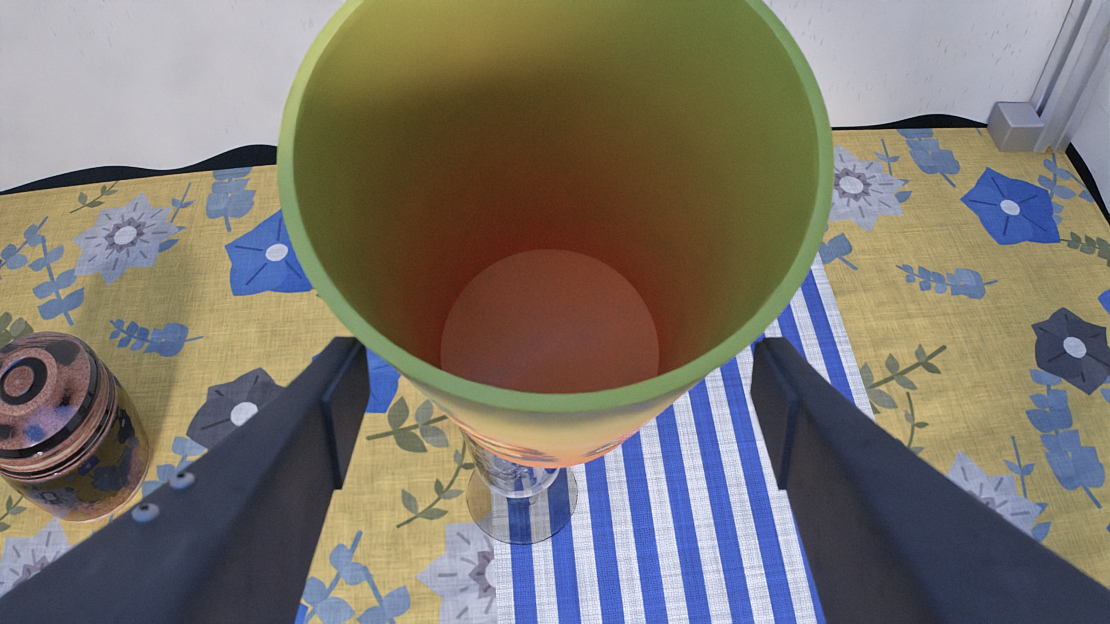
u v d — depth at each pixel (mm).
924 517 74
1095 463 591
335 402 104
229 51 716
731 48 140
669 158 181
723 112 154
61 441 488
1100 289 695
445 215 203
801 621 525
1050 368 645
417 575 547
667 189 191
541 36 159
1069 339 662
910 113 826
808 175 125
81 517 546
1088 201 763
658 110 171
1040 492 578
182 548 69
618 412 121
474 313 242
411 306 201
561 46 162
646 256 224
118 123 745
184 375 640
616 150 192
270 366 646
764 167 146
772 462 110
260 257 715
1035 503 573
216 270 706
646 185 197
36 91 708
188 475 80
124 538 69
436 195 192
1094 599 61
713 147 164
